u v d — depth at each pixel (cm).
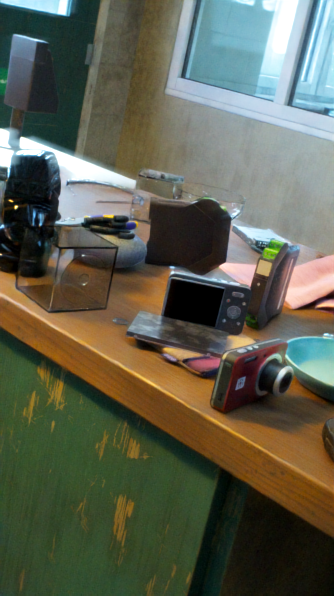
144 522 80.9
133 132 355.6
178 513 77.6
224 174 324.6
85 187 154.3
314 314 106.9
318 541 91.3
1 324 91.0
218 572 77.7
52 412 88.9
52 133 333.0
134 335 83.3
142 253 111.0
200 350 82.4
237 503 75.2
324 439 70.6
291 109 301.7
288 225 306.8
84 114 341.4
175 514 77.9
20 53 173.3
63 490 89.1
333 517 64.1
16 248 96.9
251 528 77.7
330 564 96.9
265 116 309.7
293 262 100.8
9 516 96.5
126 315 92.1
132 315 92.5
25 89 173.5
